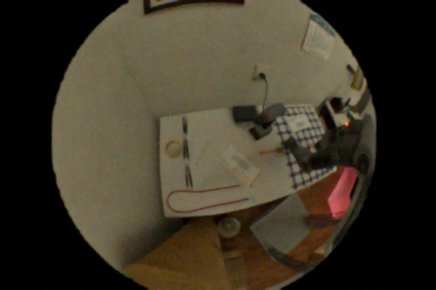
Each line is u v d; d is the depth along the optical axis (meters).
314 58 0.497
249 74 0.641
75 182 0.144
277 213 1.051
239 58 0.542
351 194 0.967
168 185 0.642
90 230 0.119
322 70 0.574
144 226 0.422
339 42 0.251
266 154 0.721
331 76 0.606
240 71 0.618
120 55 0.361
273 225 0.999
